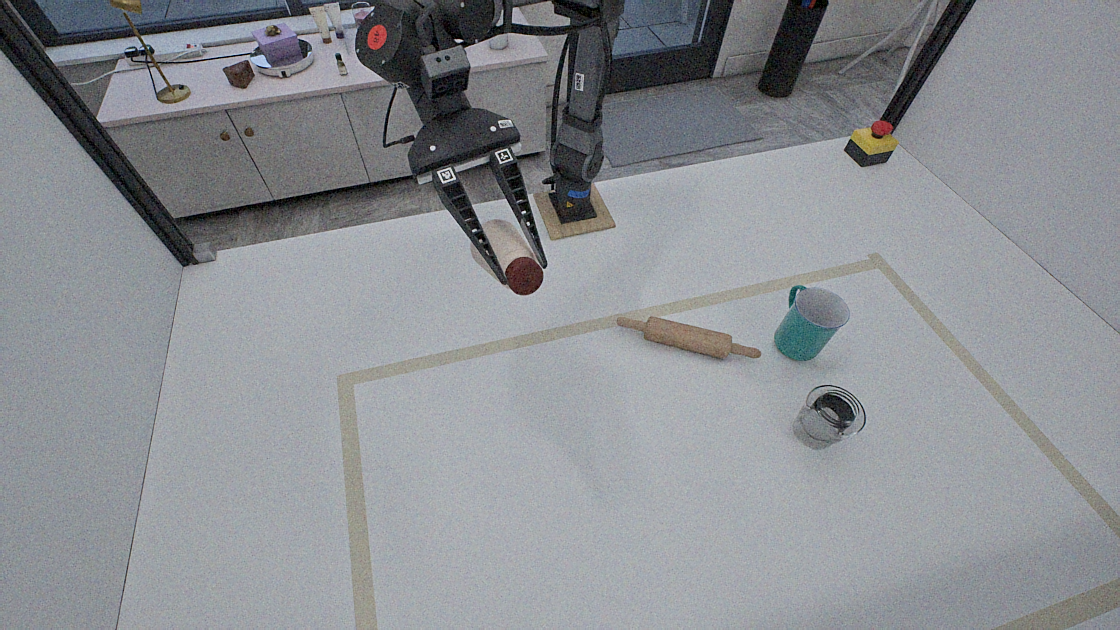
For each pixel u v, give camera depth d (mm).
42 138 678
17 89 653
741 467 735
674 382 818
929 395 804
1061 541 675
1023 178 964
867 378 822
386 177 2430
